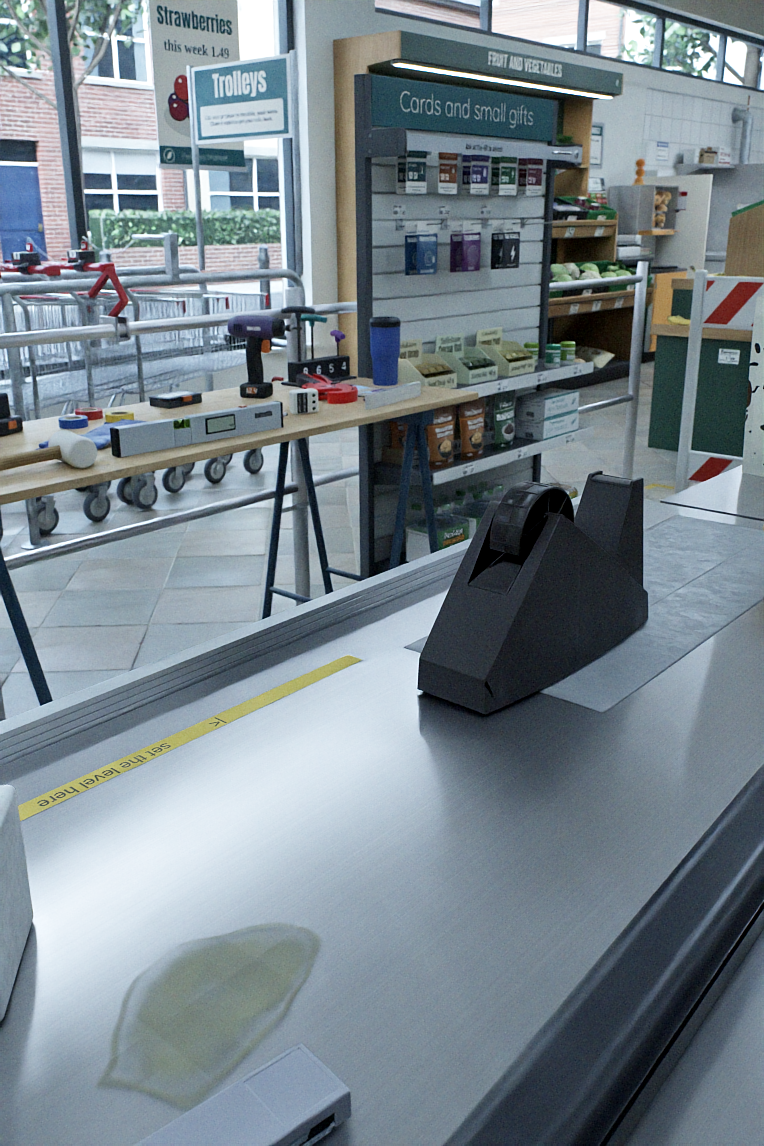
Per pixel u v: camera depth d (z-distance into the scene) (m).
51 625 3.172
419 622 0.884
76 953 0.491
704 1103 0.405
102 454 1.970
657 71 8.762
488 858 0.560
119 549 3.896
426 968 0.479
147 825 0.594
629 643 0.835
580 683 0.765
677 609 0.905
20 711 2.620
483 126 3.241
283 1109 0.385
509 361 3.407
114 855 0.566
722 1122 0.397
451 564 0.996
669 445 5.464
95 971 0.479
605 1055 0.373
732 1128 0.394
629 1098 0.370
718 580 0.975
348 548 3.892
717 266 9.282
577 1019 0.390
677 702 0.736
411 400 2.527
